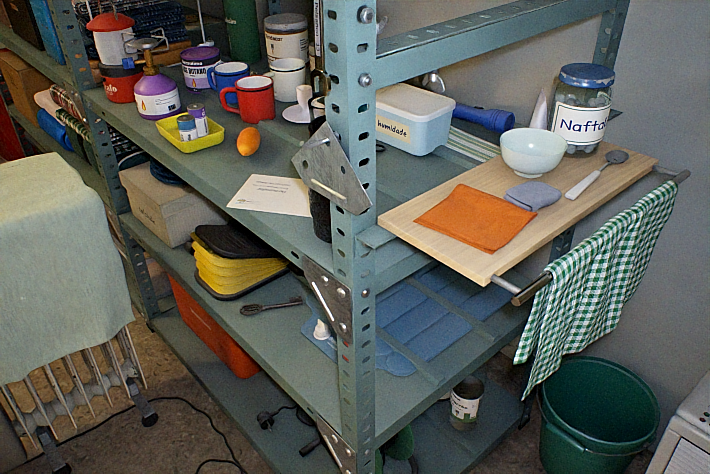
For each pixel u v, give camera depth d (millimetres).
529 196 709
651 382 1359
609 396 1413
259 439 1430
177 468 1429
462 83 1439
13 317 1110
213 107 1274
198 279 1318
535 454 1442
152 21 1448
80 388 1390
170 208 1382
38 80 2008
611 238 676
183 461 1445
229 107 1200
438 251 650
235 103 1265
